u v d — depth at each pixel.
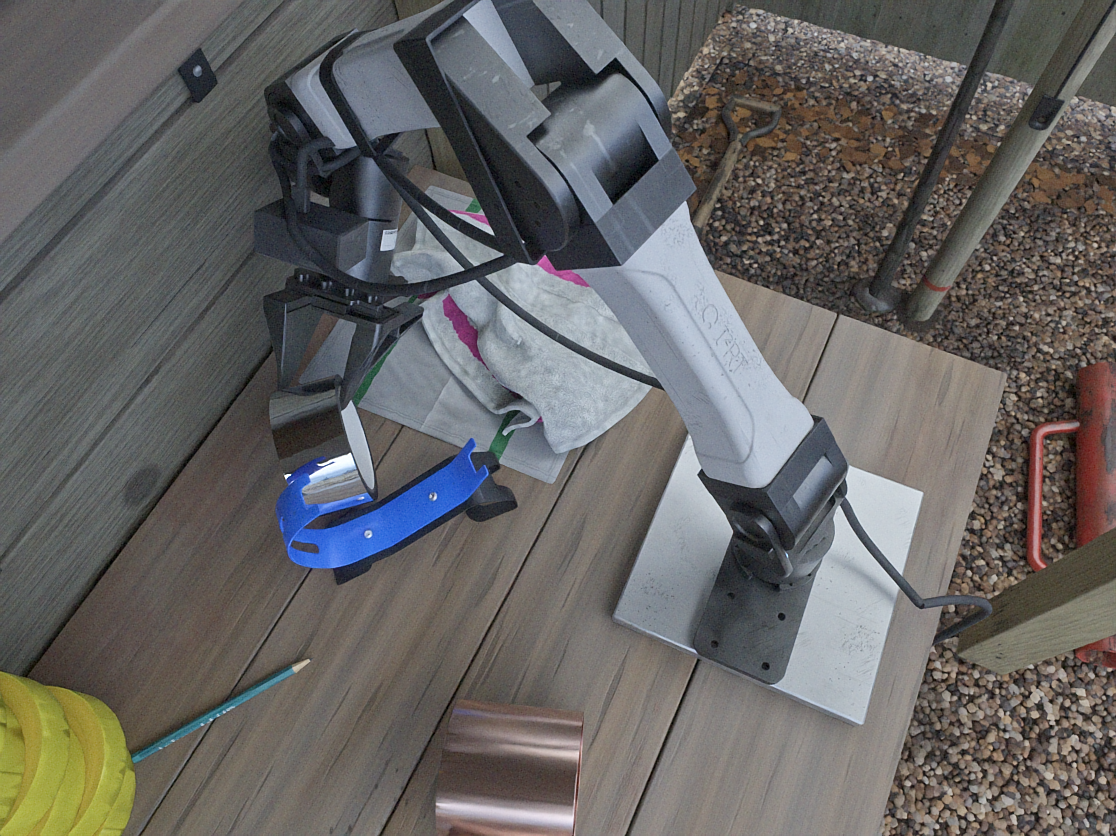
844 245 1.881
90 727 0.553
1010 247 1.857
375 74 0.452
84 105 0.267
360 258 0.581
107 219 0.552
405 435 0.715
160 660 0.632
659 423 0.710
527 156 0.375
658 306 0.433
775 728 0.589
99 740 0.549
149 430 0.671
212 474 0.707
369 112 0.492
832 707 0.577
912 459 0.683
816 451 0.506
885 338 0.740
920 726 1.388
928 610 0.623
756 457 0.482
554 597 0.642
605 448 0.701
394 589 0.650
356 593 0.650
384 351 0.675
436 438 0.713
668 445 0.700
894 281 1.823
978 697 1.406
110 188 0.547
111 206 0.551
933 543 0.648
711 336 0.450
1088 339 1.737
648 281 0.424
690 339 0.445
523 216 0.413
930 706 1.403
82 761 0.539
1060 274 1.817
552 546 0.662
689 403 0.489
